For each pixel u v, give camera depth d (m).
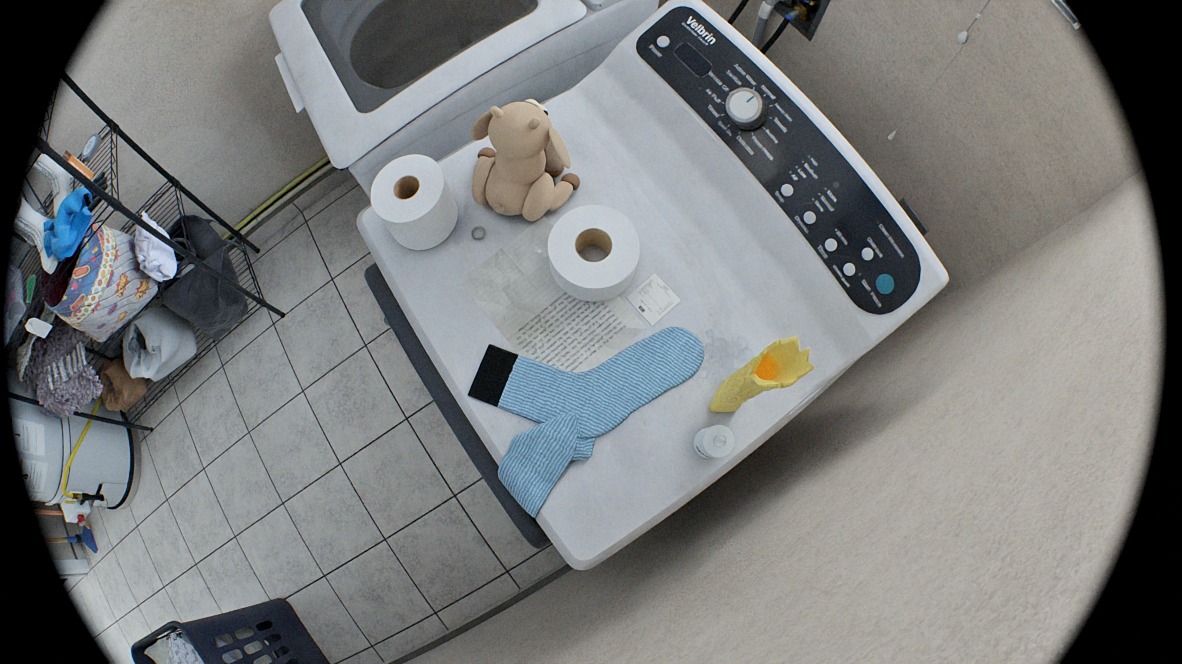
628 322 0.800
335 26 1.046
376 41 1.262
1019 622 0.192
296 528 1.604
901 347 1.185
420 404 1.728
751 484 1.107
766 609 0.503
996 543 0.287
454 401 0.835
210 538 1.565
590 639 0.774
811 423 1.230
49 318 0.952
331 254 1.859
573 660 0.714
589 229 0.773
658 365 0.779
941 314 1.120
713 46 0.782
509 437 0.755
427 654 1.386
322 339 1.777
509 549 1.615
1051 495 0.266
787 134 0.750
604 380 0.772
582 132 0.883
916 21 0.816
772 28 1.243
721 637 0.507
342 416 1.710
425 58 1.483
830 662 0.325
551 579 1.517
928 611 0.289
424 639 1.521
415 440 1.697
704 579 0.736
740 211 0.807
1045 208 0.769
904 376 0.943
